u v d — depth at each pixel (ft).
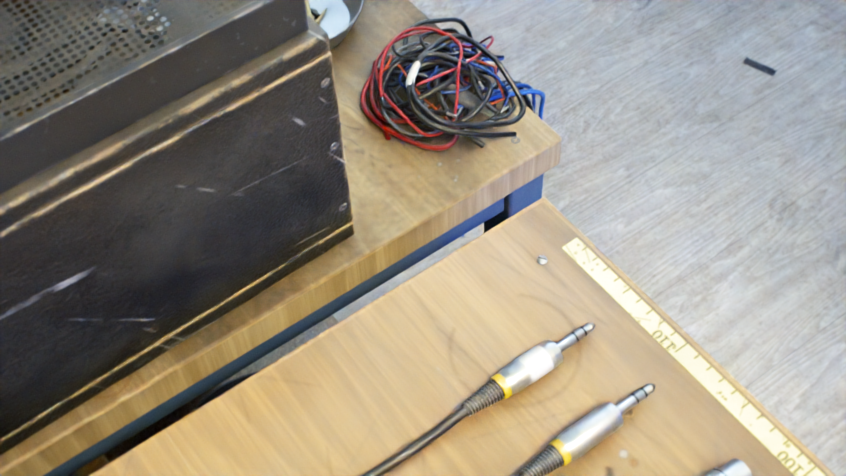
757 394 5.287
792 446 2.062
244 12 1.966
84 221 1.997
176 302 2.312
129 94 1.913
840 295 5.610
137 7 1.985
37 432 2.290
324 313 2.663
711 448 2.066
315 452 2.083
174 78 1.956
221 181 2.164
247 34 2.001
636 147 6.241
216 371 2.543
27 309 2.045
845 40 6.708
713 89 6.493
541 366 2.131
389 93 2.753
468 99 2.721
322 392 2.159
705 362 2.174
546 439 2.086
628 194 6.039
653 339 2.211
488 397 2.097
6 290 1.981
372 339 2.229
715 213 5.945
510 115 2.810
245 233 2.314
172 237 2.176
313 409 2.138
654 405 2.123
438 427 2.077
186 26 1.952
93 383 2.307
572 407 2.125
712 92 6.479
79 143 1.910
